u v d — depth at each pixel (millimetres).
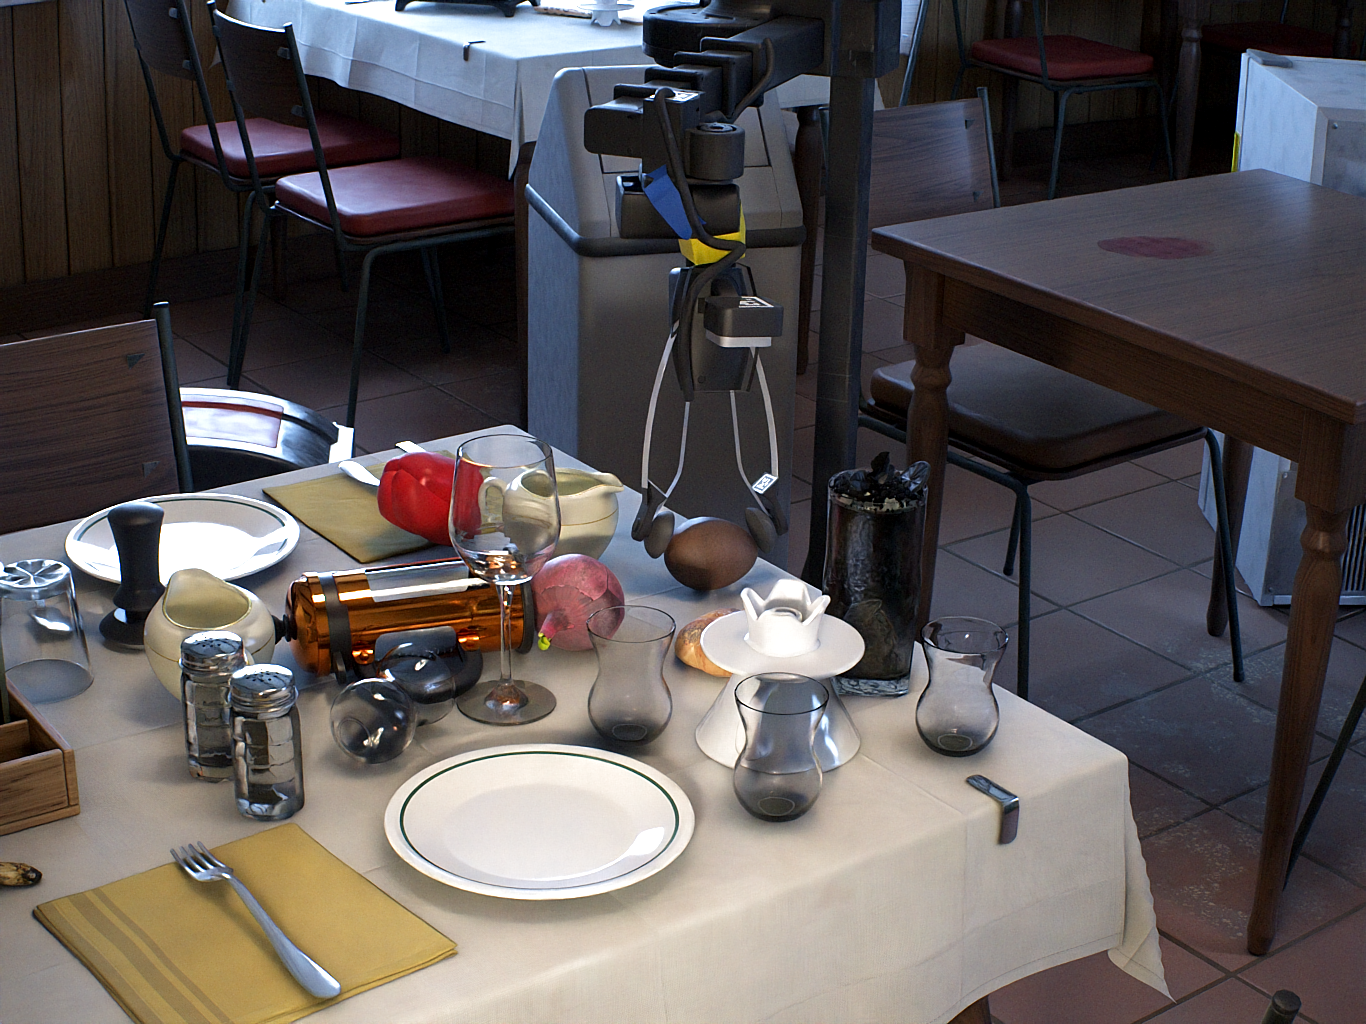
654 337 3372
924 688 1652
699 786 1507
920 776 1526
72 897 1337
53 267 4869
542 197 3500
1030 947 1560
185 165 4985
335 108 5171
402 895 1366
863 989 1457
